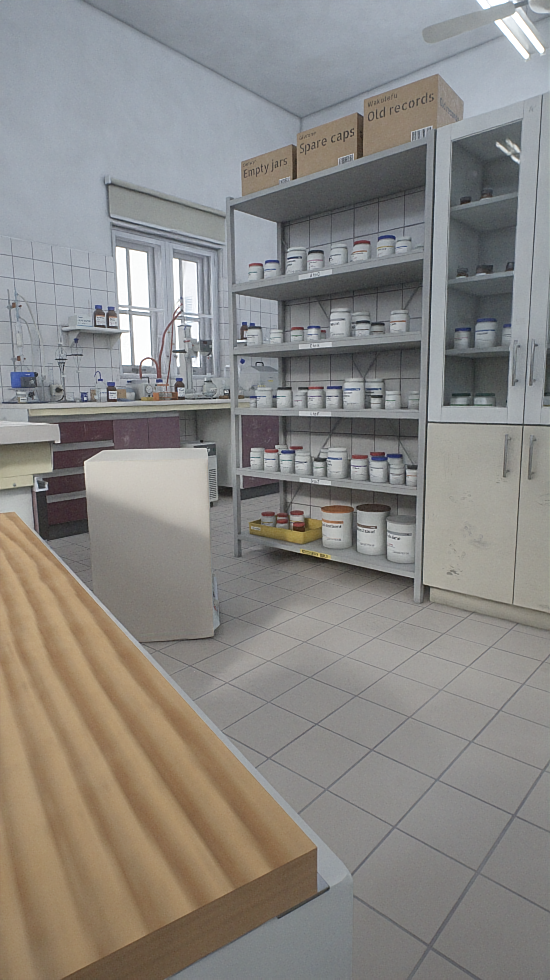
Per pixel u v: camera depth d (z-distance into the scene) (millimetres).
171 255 5116
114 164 4549
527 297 2144
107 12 4361
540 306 2118
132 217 4687
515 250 2154
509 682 1904
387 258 2501
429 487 2508
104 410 3971
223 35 4661
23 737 292
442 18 4483
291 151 2852
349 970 239
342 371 3258
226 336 5610
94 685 343
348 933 235
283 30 4607
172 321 4830
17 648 395
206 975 200
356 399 2761
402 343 2584
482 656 2092
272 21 4493
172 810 240
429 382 2445
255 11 4372
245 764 302
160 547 2193
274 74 5244
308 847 219
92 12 4292
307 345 2844
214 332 5582
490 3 3492
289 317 3458
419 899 1098
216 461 4797
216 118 5262
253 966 211
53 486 3767
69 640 407
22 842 223
